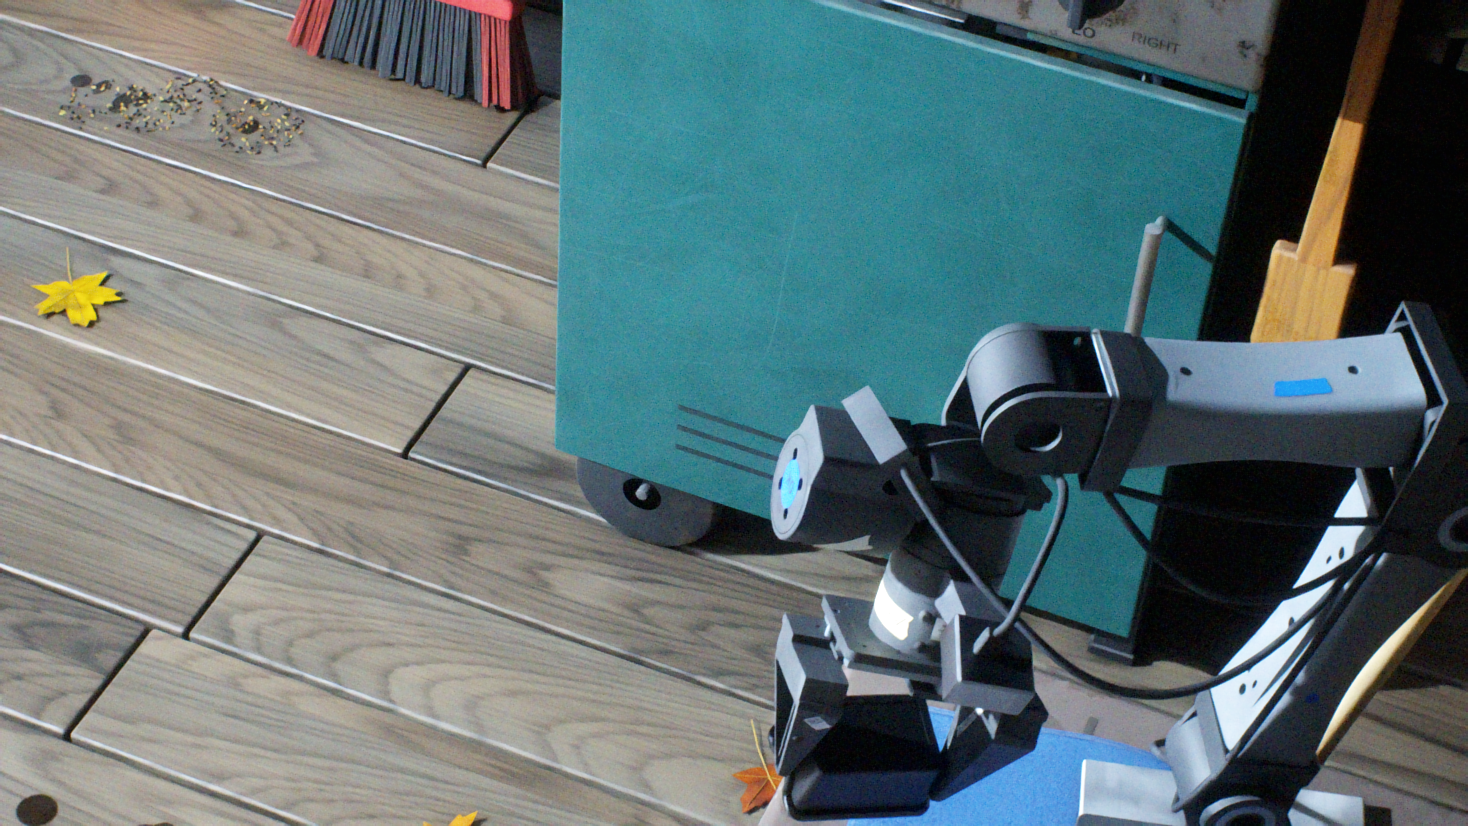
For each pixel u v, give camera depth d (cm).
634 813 250.8
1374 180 322.8
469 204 310.6
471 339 294.7
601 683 261.5
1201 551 278.3
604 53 234.6
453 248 305.1
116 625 263.4
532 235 307.4
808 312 244.4
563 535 275.0
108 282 298.0
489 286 300.9
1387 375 148.3
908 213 233.0
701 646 265.6
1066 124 221.0
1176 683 265.5
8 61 324.6
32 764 251.0
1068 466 147.5
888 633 153.3
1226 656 268.4
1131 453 146.6
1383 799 187.0
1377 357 149.3
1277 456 148.3
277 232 305.4
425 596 268.2
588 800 251.5
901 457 146.1
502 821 249.3
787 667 155.2
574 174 244.6
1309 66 243.7
